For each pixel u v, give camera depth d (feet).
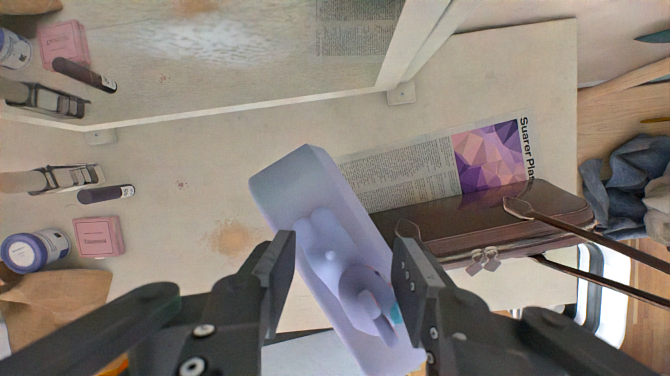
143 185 1.368
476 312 0.201
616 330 3.270
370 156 1.317
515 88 1.258
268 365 3.083
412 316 0.263
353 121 1.298
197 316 0.201
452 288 0.231
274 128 1.311
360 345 0.398
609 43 1.806
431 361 0.221
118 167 1.358
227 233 1.392
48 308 1.346
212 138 1.326
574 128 1.278
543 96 1.261
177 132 1.325
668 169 1.886
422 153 1.309
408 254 0.299
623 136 2.188
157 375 0.193
